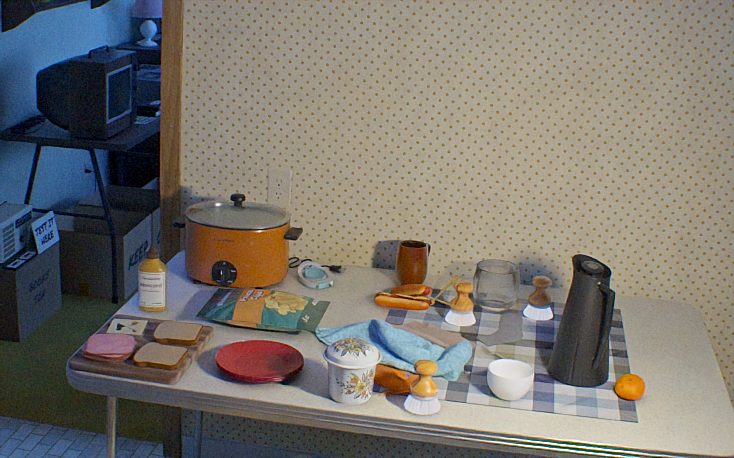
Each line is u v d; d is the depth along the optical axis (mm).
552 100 2861
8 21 4369
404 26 2868
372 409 2223
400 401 2266
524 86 2863
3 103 4495
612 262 2969
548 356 2531
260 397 2243
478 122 2914
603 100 2837
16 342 4143
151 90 5051
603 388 2376
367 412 2209
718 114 2794
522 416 2229
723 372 3010
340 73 2937
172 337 2433
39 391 3760
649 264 2952
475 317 2742
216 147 3064
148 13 5534
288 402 2230
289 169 3047
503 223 2989
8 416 3562
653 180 2879
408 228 3040
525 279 3027
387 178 3006
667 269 2947
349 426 2212
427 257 2901
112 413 2387
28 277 4166
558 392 2346
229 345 2423
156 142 5696
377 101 2944
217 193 3106
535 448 2156
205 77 3006
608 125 2855
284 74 2965
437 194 2996
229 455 3356
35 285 4238
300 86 2967
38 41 4758
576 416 2240
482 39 2843
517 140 2911
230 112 3025
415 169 2984
